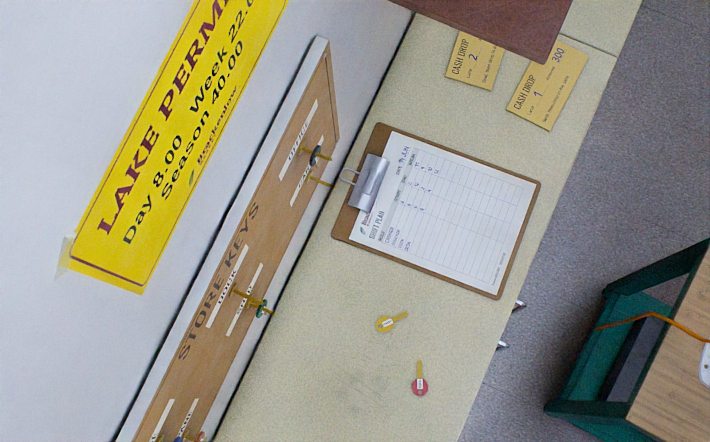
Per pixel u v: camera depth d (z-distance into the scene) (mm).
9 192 443
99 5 450
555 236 2413
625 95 2493
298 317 1475
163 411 913
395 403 1445
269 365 1459
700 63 2511
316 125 1051
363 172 1513
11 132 420
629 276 2148
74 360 643
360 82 1359
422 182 1516
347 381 1453
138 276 703
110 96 509
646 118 2479
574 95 1550
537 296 2379
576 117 1542
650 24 2536
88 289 609
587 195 2435
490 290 1477
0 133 411
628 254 2401
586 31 1575
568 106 1546
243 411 1445
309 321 1474
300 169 1074
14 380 552
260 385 1453
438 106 1549
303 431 1437
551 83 1550
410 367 1457
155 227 691
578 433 2305
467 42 1567
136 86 539
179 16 557
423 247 1493
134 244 660
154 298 775
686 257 1737
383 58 1484
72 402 680
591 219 2421
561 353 2348
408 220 1503
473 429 2310
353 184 1515
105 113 513
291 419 1441
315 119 1029
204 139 716
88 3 438
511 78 1558
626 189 2438
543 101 1543
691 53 2517
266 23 744
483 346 1463
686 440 1556
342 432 1436
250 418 1442
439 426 1437
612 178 2444
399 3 1043
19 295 506
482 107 1547
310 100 956
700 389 1573
